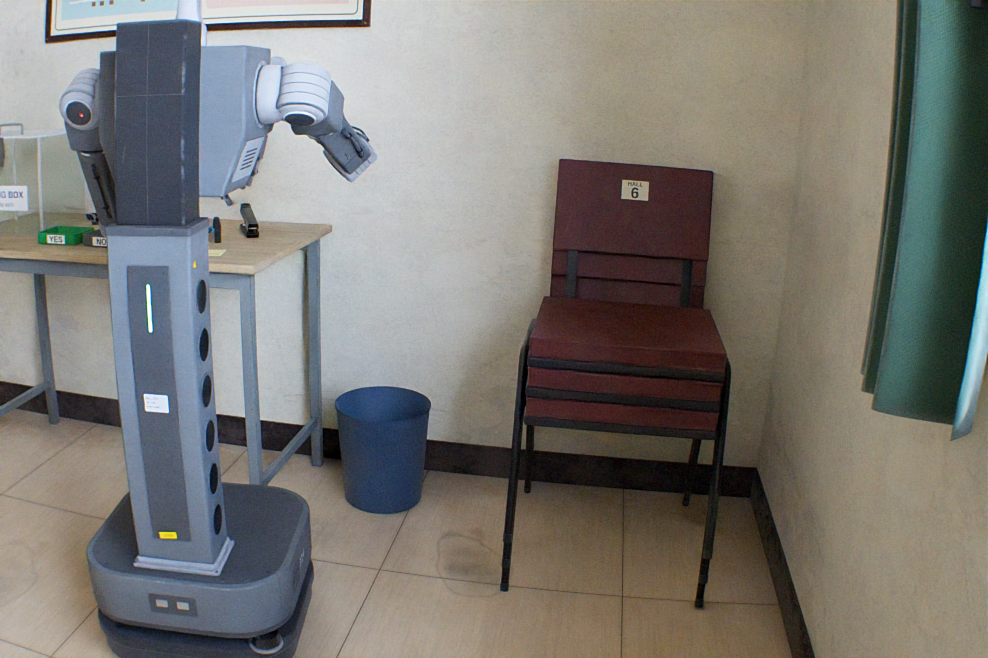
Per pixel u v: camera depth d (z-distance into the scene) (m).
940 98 0.825
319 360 2.520
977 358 0.833
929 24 0.812
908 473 1.232
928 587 1.077
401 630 1.823
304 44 2.350
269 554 1.623
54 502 2.209
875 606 1.287
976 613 0.904
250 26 2.339
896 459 1.296
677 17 2.195
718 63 2.212
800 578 1.808
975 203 0.834
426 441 2.607
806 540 1.807
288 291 2.550
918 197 0.861
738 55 2.198
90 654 1.596
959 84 0.812
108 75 1.401
